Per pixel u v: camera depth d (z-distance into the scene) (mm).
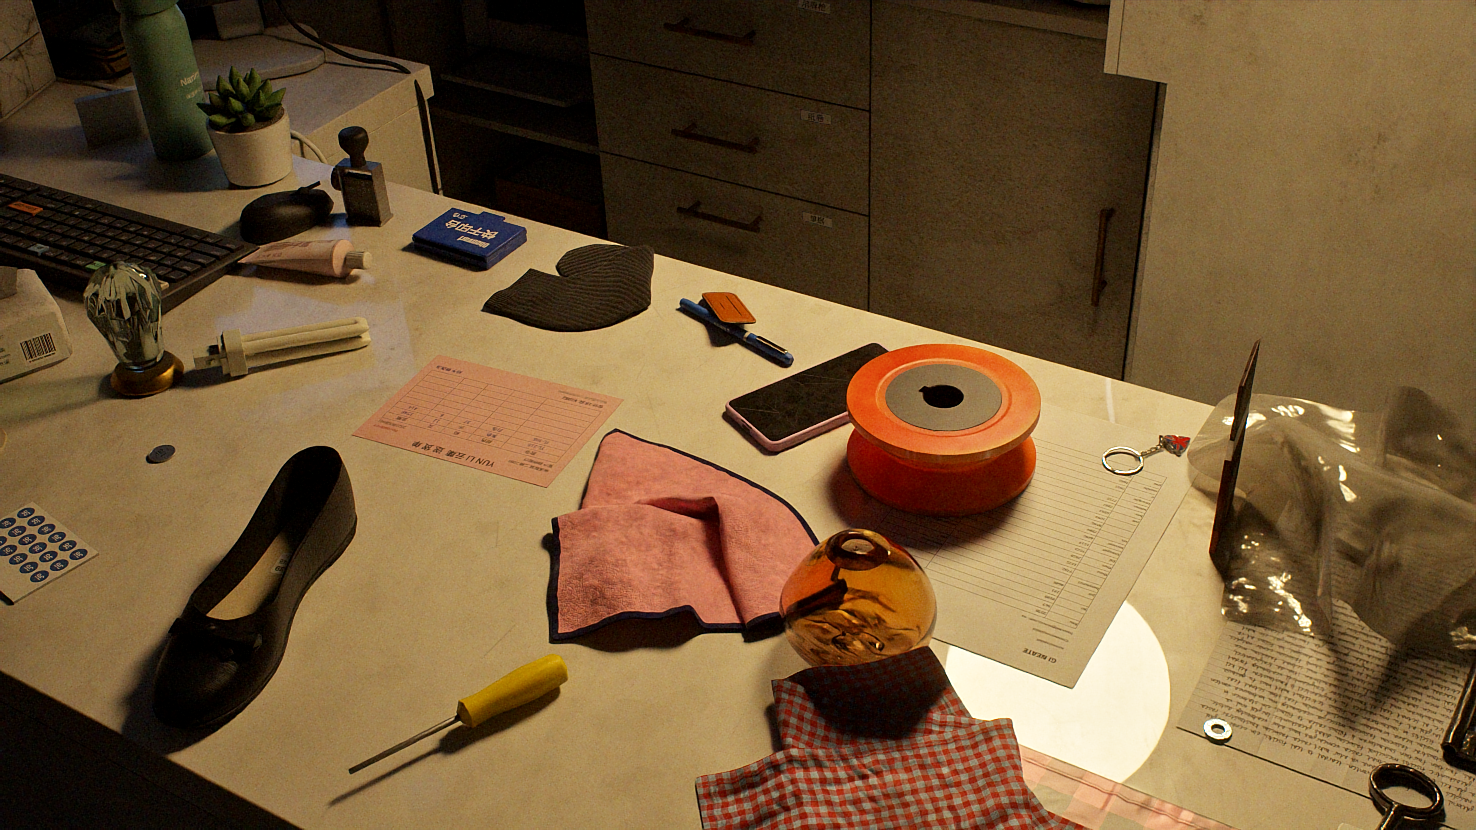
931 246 2652
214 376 1412
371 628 1138
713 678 1083
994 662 1084
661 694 1073
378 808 1003
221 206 1675
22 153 1800
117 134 1815
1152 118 2324
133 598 1175
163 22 1680
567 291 1495
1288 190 1975
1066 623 1111
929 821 967
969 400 1229
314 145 1800
